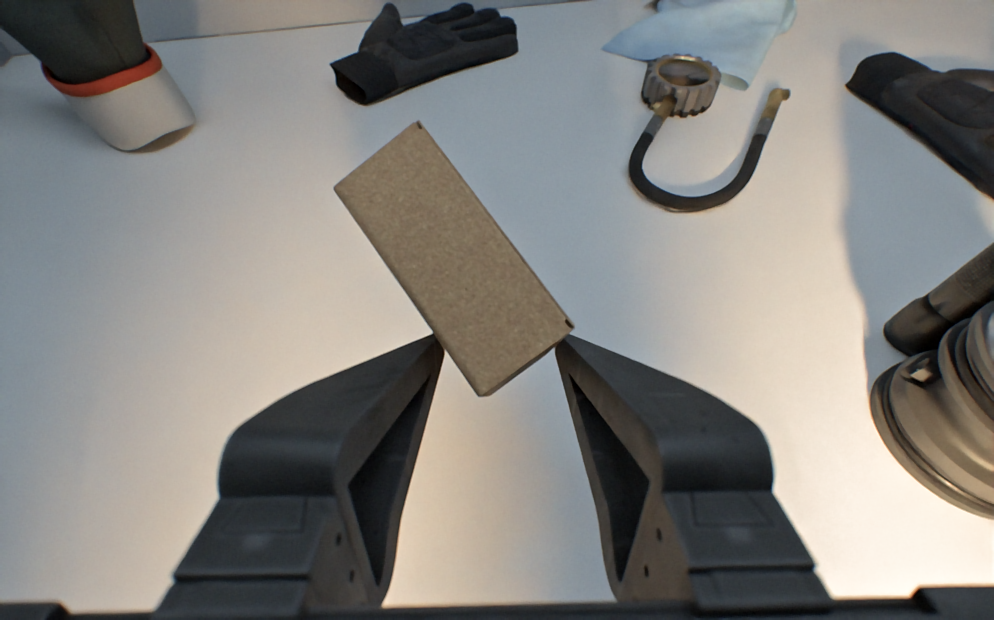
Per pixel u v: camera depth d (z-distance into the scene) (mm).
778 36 525
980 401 188
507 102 442
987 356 186
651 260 314
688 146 395
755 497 71
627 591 90
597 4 586
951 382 198
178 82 471
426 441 237
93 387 258
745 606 58
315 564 62
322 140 405
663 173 372
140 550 207
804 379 257
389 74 432
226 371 263
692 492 71
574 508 217
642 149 367
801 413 245
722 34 514
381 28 462
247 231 335
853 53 498
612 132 409
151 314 289
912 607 61
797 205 347
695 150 391
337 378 96
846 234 327
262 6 525
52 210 351
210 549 62
